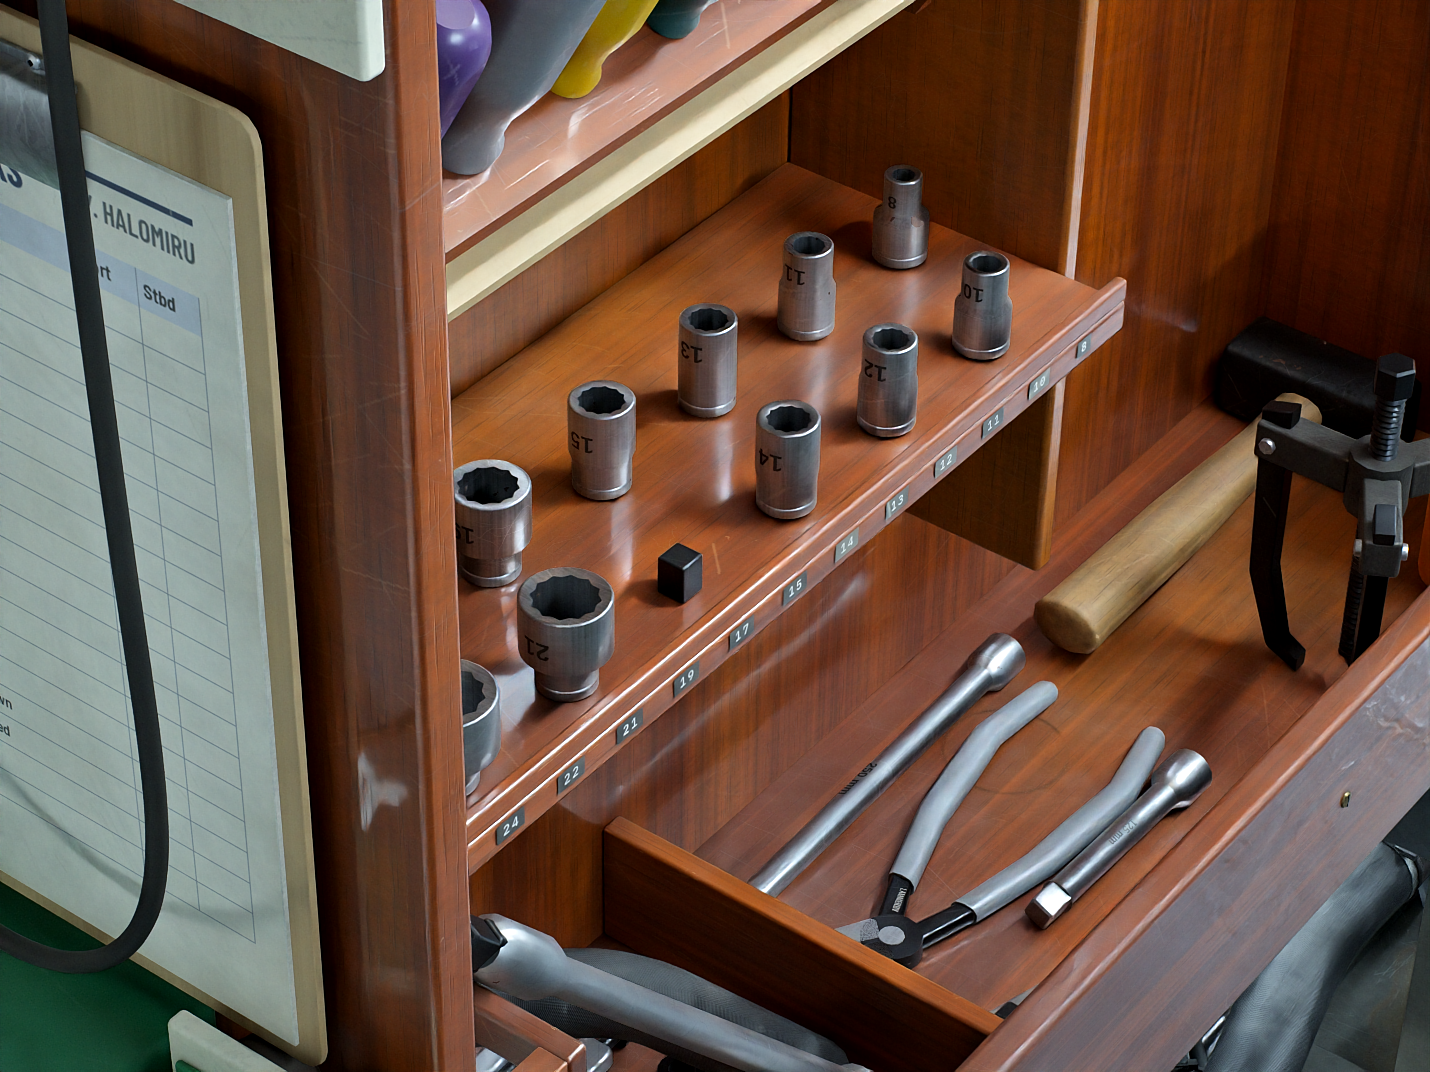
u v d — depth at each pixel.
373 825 1.035
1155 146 1.811
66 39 0.832
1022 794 1.736
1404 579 1.868
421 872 1.032
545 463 1.357
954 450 1.372
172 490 0.990
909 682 1.799
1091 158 1.758
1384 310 1.945
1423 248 1.910
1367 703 1.640
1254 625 1.838
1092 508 1.911
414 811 1.019
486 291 1.161
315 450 0.964
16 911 1.168
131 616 0.932
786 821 1.719
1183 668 1.811
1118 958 1.508
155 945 1.116
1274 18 1.867
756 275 1.456
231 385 0.949
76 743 1.086
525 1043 1.162
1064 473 1.875
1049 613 1.800
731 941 1.601
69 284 0.972
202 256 0.930
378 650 0.991
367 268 0.913
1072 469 1.881
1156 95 1.789
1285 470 1.750
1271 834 1.603
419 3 0.869
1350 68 1.882
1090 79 1.414
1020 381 1.396
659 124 1.224
